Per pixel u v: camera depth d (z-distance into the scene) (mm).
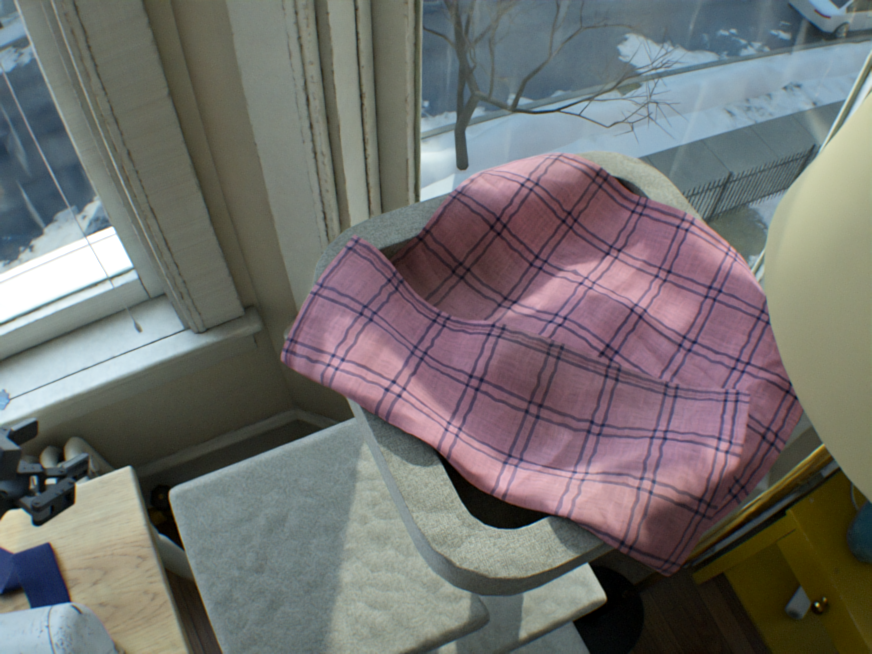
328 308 455
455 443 415
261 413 1592
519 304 507
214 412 1493
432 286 508
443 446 407
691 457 406
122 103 768
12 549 876
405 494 392
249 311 1241
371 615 634
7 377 1134
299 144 824
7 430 573
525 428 446
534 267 523
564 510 383
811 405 379
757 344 458
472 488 442
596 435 439
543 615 926
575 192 531
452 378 454
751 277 491
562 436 442
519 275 520
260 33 689
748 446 412
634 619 1547
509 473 415
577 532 383
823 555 1086
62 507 540
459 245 509
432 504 390
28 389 1124
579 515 380
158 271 1066
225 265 1106
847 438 356
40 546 872
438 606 644
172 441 1509
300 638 617
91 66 699
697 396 449
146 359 1175
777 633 1371
